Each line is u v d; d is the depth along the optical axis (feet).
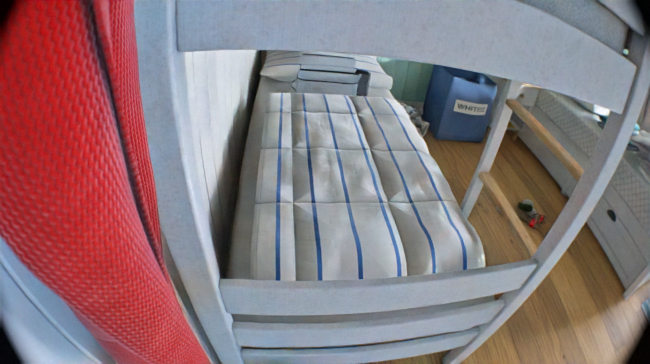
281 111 4.048
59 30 0.203
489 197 5.904
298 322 2.323
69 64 0.231
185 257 1.473
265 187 2.911
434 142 7.332
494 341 3.469
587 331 3.346
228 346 2.163
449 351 3.400
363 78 5.272
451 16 0.929
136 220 0.418
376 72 5.895
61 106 0.237
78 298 0.311
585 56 1.006
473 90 6.750
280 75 5.621
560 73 1.063
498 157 7.168
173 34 0.872
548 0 0.972
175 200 1.249
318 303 1.880
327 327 2.147
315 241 2.410
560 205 5.902
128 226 0.384
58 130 0.241
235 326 2.066
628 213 4.029
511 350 3.326
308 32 0.944
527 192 6.161
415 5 0.906
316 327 2.140
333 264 2.315
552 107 6.638
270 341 2.203
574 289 4.065
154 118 1.019
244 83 4.873
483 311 2.320
